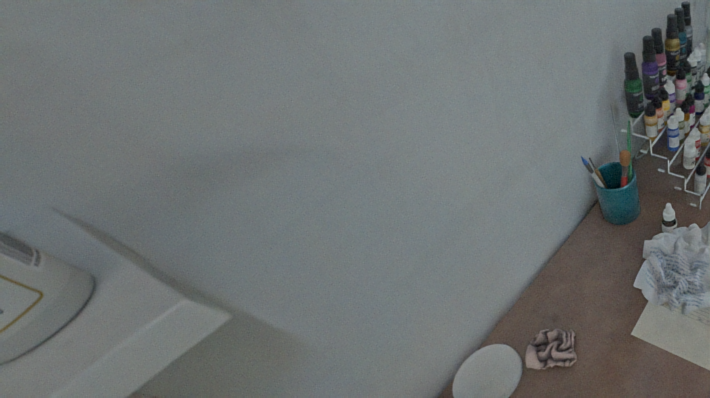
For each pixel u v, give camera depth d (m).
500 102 0.423
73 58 0.179
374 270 0.352
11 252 0.132
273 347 0.299
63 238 0.172
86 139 0.191
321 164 0.286
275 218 0.272
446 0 0.332
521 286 0.581
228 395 0.283
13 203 0.176
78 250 0.168
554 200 0.586
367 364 0.380
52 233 0.174
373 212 0.333
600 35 0.559
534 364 0.474
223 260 0.254
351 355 0.360
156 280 0.158
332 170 0.294
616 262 0.609
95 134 0.193
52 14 0.170
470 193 0.425
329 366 0.345
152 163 0.213
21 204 0.178
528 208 0.532
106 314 0.147
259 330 0.286
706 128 0.703
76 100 0.184
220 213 0.245
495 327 0.555
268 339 0.294
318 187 0.289
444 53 0.345
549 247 0.619
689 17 0.691
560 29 0.476
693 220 0.670
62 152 0.185
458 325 0.480
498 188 0.464
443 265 0.424
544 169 0.537
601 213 0.682
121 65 0.193
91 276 0.156
